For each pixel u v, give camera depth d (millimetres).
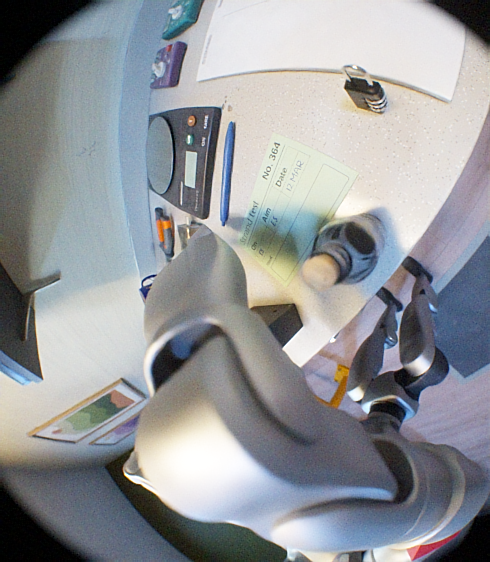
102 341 590
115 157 308
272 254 217
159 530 948
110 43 106
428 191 93
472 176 424
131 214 421
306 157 142
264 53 100
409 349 346
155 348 57
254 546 1038
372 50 56
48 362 401
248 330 60
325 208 152
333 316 194
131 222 435
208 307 66
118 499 1016
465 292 611
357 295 165
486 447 507
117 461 1515
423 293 532
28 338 231
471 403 649
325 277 71
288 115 132
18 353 173
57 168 217
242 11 73
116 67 161
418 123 75
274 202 185
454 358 718
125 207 397
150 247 536
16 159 128
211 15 93
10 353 148
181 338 74
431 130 71
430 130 72
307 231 174
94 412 737
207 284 83
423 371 295
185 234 290
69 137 198
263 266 236
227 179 207
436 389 838
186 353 79
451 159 72
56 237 295
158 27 129
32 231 235
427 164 85
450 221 574
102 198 345
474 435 615
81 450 799
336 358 1374
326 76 94
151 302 106
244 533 1200
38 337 343
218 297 79
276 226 197
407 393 316
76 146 223
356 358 569
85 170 272
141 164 357
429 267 717
